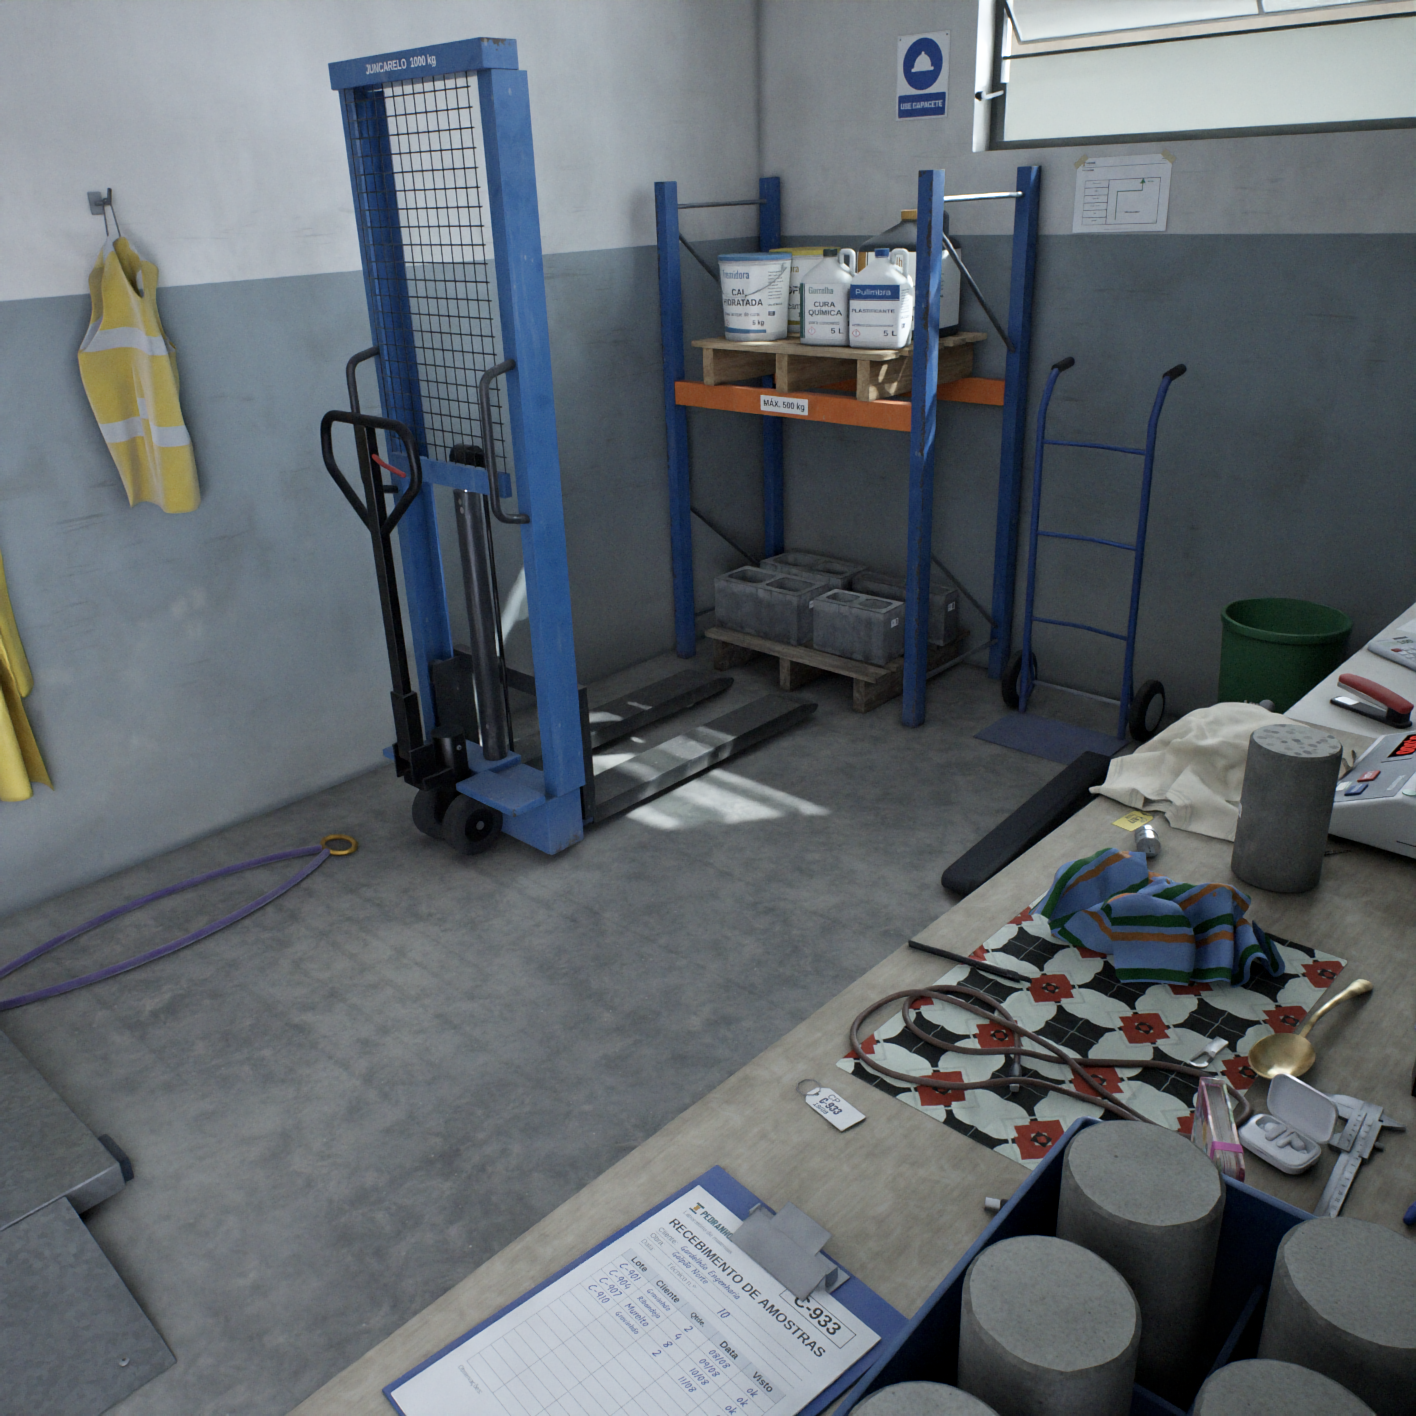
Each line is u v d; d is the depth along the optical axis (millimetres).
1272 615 3651
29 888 3237
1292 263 3438
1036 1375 672
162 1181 2318
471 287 3779
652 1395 889
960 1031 1260
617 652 4631
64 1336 1964
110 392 3021
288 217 3308
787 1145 1122
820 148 4362
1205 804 1633
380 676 3880
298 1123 2450
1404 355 3320
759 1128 1144
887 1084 1191
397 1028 2718
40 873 3249
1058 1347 683
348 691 3808
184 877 3363
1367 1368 683
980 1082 1170
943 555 4536
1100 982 1327
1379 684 2237
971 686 4401
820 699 4344
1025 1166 1086
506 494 3001
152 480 3159
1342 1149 1084
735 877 3254
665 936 3010
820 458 4789
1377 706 2284
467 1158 2343
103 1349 1954
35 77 2802
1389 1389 683
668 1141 1132
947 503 4455
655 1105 2459
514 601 4205
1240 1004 1284
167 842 3490
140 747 3365
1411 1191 1045
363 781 3873
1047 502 4180
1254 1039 1232
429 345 3720
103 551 3167
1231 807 1620
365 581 3757
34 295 2908
